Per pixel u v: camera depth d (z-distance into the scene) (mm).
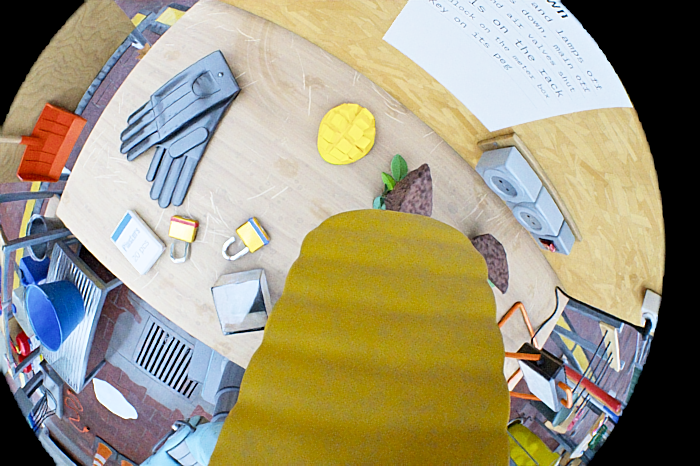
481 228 541
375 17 292
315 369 89
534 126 279
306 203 494
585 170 249
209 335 509
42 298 767
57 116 731
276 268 505
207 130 438
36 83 424
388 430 73
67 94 721
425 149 504
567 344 1744
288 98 463
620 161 166
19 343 836
